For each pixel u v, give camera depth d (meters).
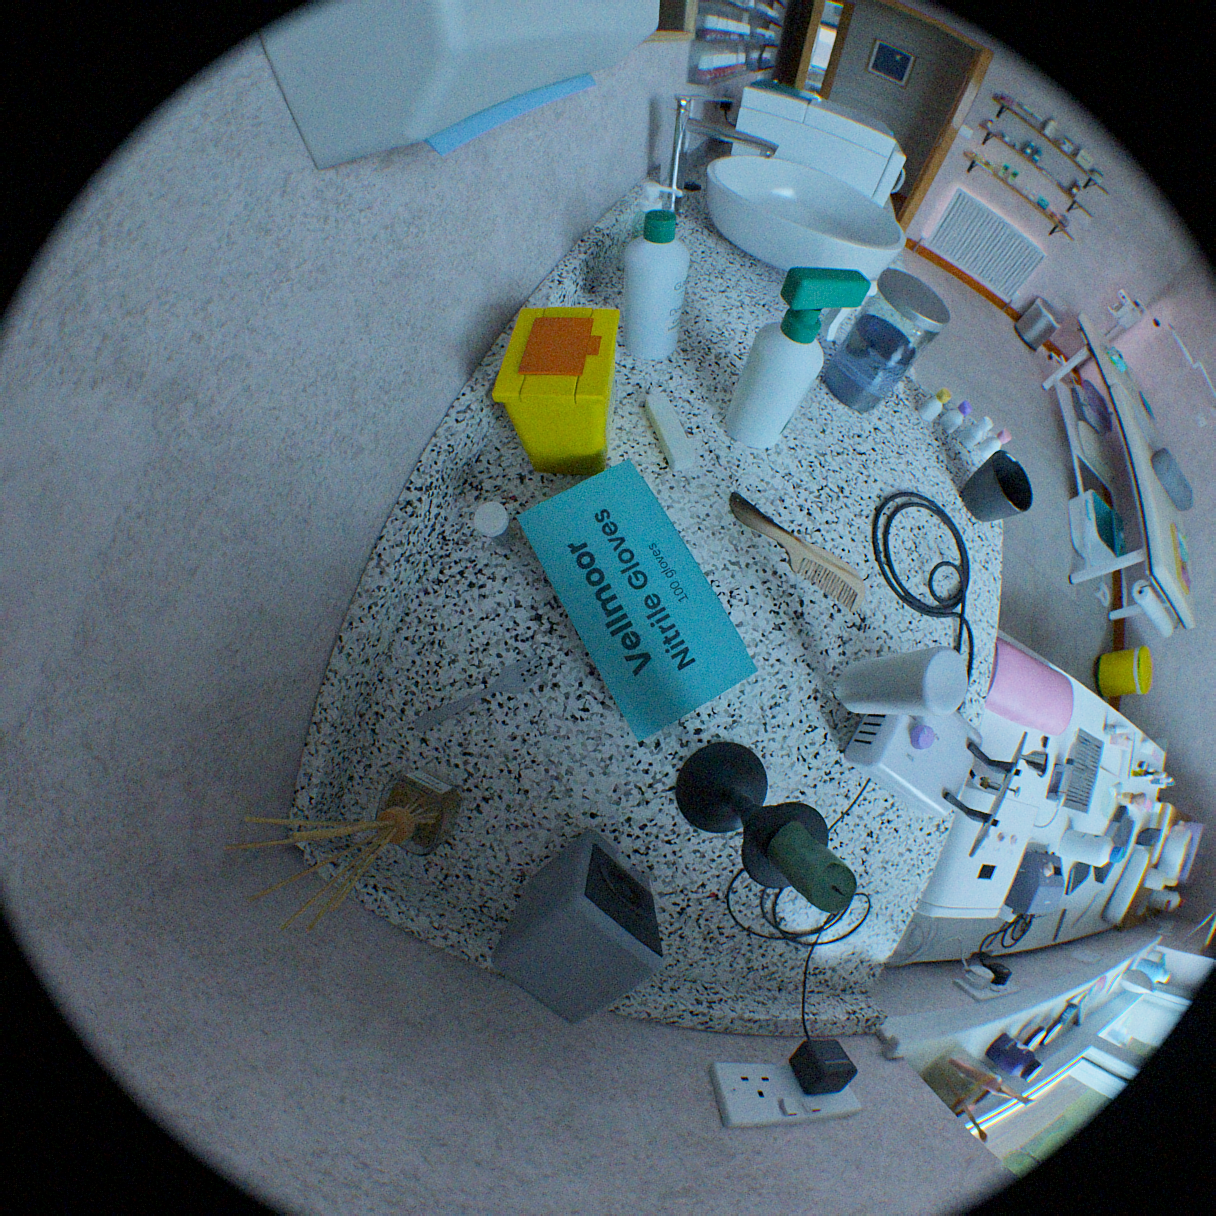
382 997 0.212
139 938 0.087
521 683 0.416
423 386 0.350
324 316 0.199
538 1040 0.235
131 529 0.121
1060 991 0.214
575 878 0.270
